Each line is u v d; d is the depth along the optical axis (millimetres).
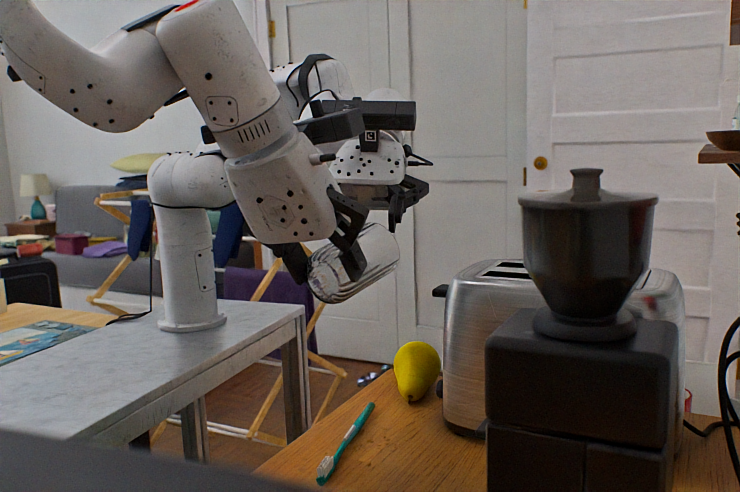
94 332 1221
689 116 2629
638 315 682
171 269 1200
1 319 2022
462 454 759
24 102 5998
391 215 811
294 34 3561
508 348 570
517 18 3013
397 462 746
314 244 3733
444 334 800
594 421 546
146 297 4365
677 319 692
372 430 827
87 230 5439
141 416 917
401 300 3530
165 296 1223
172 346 1123
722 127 2583
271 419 3016
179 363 1038
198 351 1093
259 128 612
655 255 2784
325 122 691
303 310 1355
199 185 1123
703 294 2716
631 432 534
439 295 845
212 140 630
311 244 3742
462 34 3150
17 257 3337
